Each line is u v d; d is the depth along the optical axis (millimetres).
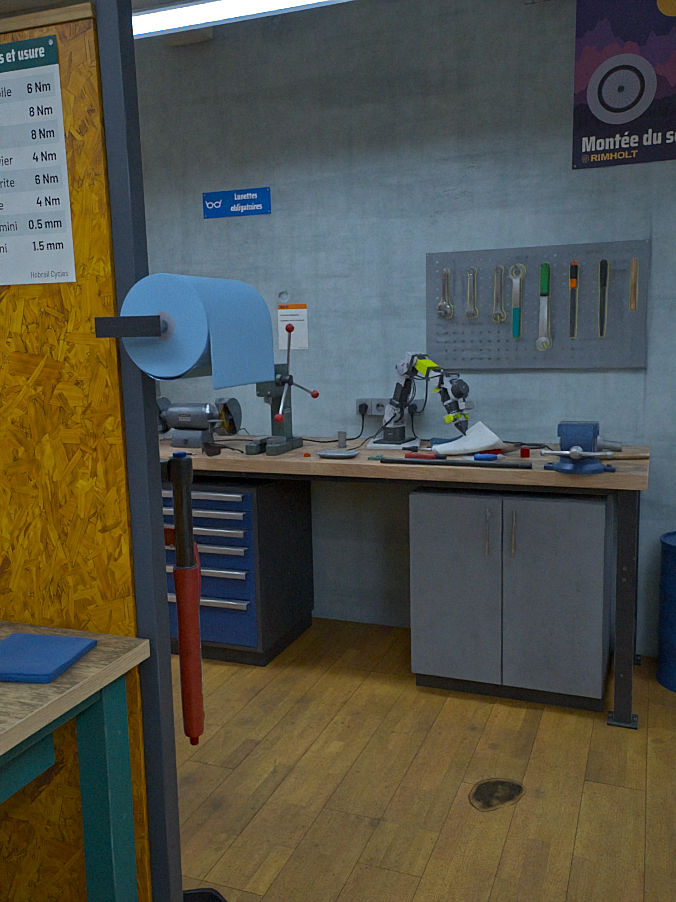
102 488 1373
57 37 1275
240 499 3295
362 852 2238
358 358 3756
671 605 3123
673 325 3256
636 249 3264
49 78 1290
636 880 2108
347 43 3562
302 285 3803
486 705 3066
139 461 1344
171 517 3470
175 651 3615
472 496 2998
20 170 1336
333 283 3746
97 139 1276
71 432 1379
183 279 1171
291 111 3699
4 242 1369
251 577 3370
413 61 3471
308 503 3811
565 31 3244
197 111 3866
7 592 1484
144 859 1458
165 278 1178
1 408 1426
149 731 1419
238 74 3765
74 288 1333
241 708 3089
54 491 1411
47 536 1431
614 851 2221
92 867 1380
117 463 1354
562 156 3313
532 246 3405
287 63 3673
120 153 1271
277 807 2452
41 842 1543
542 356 3439
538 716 2973
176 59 3866
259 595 3369
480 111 3402
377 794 2505
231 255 3913
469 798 2472
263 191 3801
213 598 3444
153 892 1467
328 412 3850
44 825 1534
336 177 3667
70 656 1285
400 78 3501
